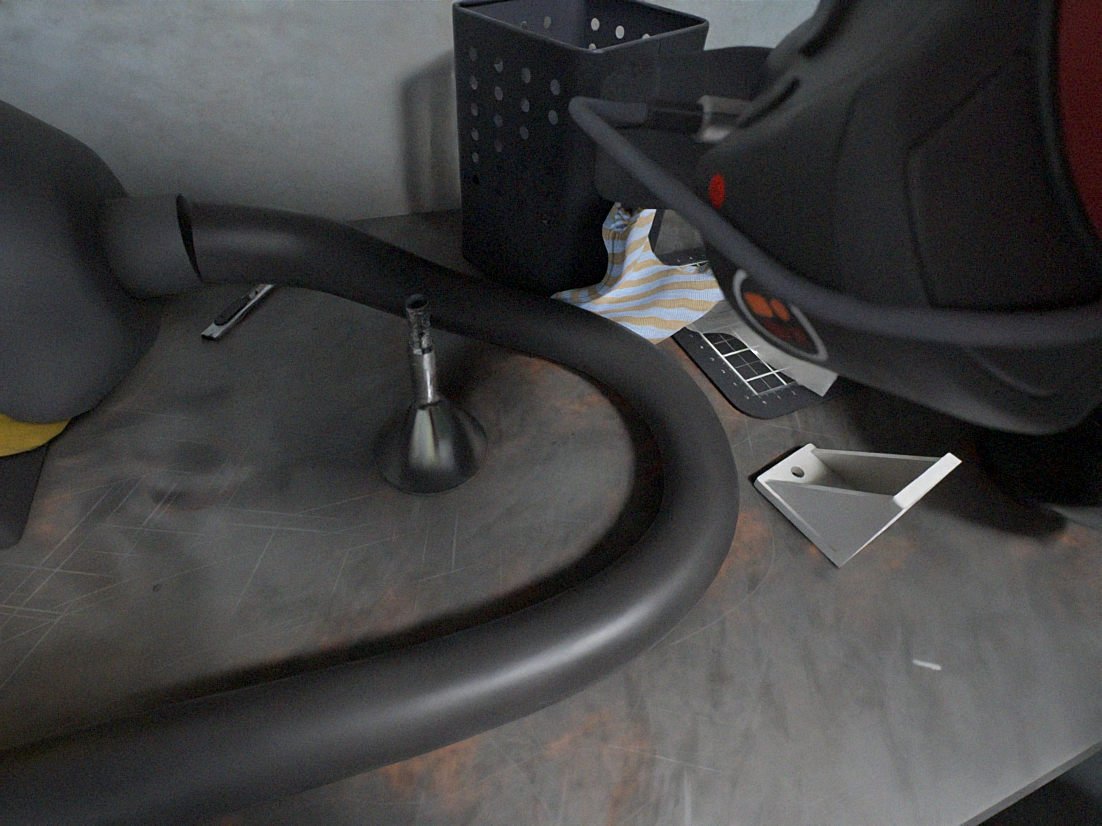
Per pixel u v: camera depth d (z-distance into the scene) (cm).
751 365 38.0
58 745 17.8
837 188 7.0
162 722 18.5
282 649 23.7
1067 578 28.9
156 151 39.7
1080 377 7.8
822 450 32.2
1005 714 24.1
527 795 20.9
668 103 14.0
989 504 31.8
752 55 14.3
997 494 32.4
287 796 20.3
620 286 40.0
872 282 7.2
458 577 26.5
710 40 47.7
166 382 33.4
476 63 32.9
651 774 21.6
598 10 38.2
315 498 28.8
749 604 26.7
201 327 36.8
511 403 34.4
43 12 32.7
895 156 6.6
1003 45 6.4
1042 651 26.2
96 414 31.4
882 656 25.4
